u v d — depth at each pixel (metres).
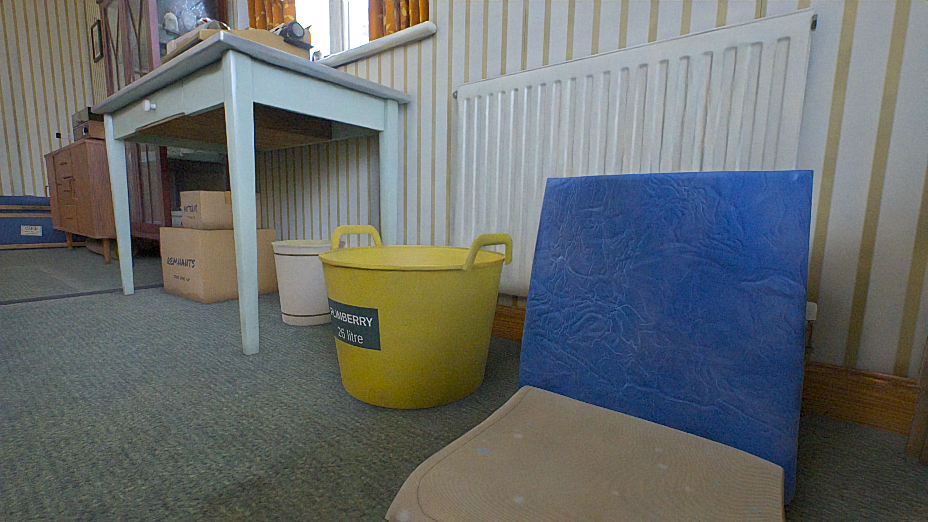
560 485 0.444
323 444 0.635
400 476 0.563
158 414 0.716
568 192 0.655
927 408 0.607
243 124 0.941
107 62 2.232
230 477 0.554
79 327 1.209
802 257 0.489
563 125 0.991
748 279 0.507
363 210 1.546
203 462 0.585
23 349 1.019
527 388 0.660
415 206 1.377
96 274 2.120
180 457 0.595
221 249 1.555
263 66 0.979
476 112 1.149
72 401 0.757
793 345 0.497
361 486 0.541
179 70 1.057
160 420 0.696
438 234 1.325
